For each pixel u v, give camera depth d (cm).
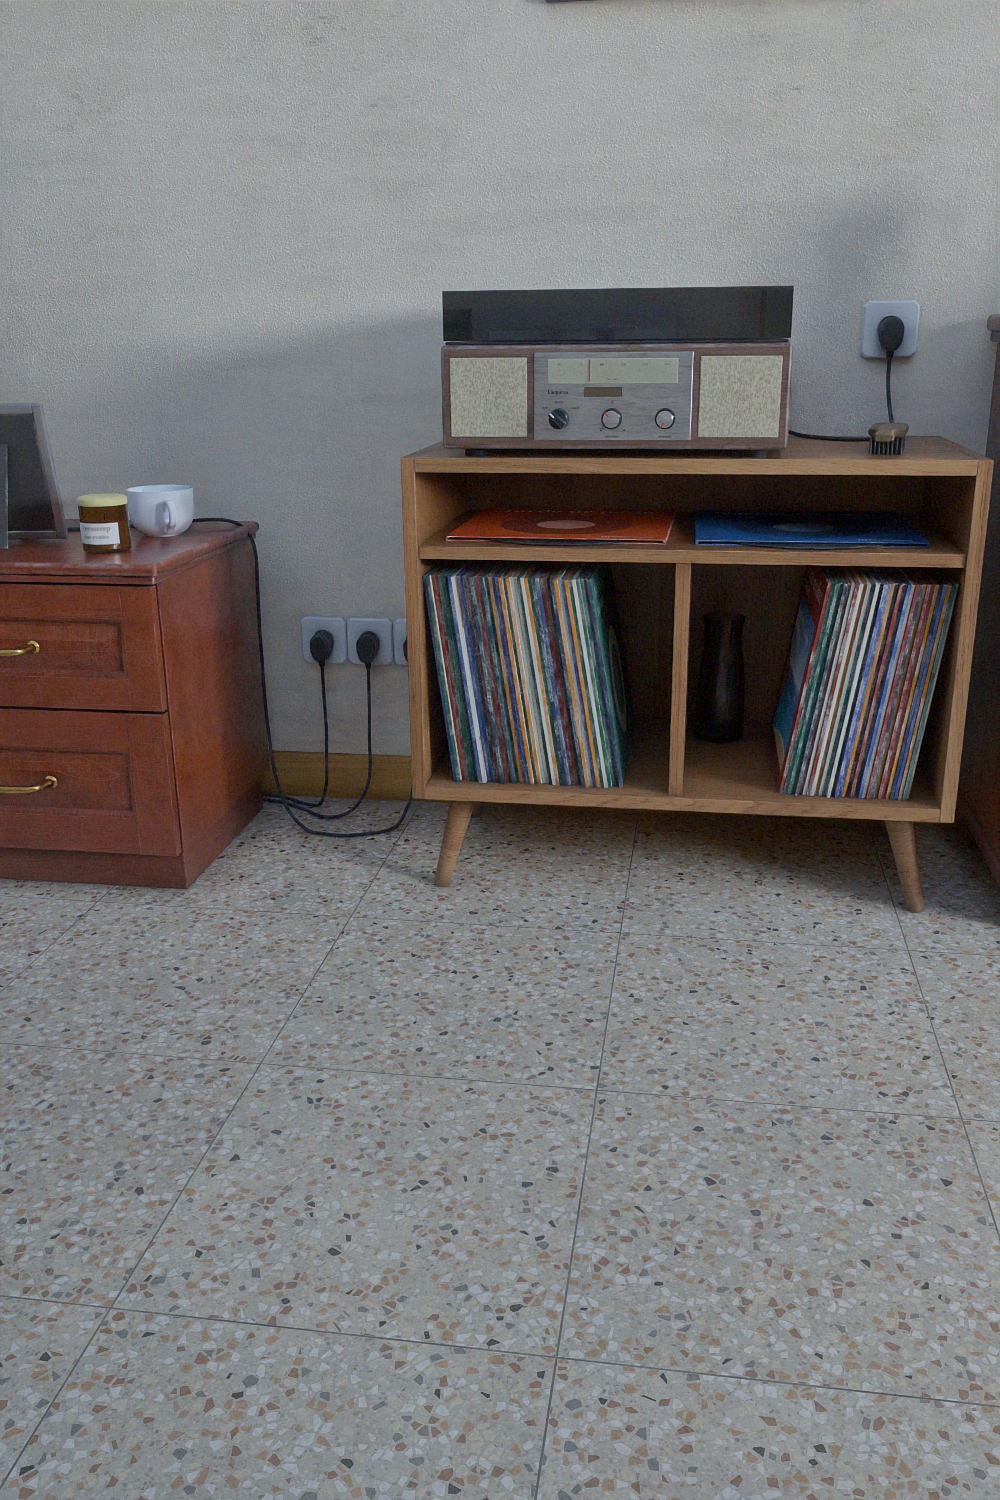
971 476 165.3
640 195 196.1
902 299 195.0
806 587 197.5
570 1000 163.2
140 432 220.3
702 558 171.4
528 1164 131.2
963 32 182.7
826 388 200.8
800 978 168.2
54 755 189.4
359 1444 98.3
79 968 172.9
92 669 184.0
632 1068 148.0
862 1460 96.4
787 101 188.9
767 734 210.6
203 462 220.3
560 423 165.2
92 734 186.5
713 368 162.6
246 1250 119.3
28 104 205.8
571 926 183.6
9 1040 155.3
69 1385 104.1
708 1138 135.1
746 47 187.5
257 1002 163.6
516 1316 110.9
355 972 171.0
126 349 216.1
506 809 228.8
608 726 184.4
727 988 165.8
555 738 185.5
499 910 188.9
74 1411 101.6
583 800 184.8
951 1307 111.4
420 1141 135.1
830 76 187.0
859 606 173.4
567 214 198.6
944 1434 98.6
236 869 204.4
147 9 198.5
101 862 197.9
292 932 182.6
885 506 202.4
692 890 194.9
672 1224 122.1
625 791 185.2
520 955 175.2
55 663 184.4
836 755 179.5
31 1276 116.2
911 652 173.9
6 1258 118.6
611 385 165.3
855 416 201.4
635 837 215.6
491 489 211.2
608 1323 110.0
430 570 184.6
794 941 178.3
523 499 210.9
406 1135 136.1
